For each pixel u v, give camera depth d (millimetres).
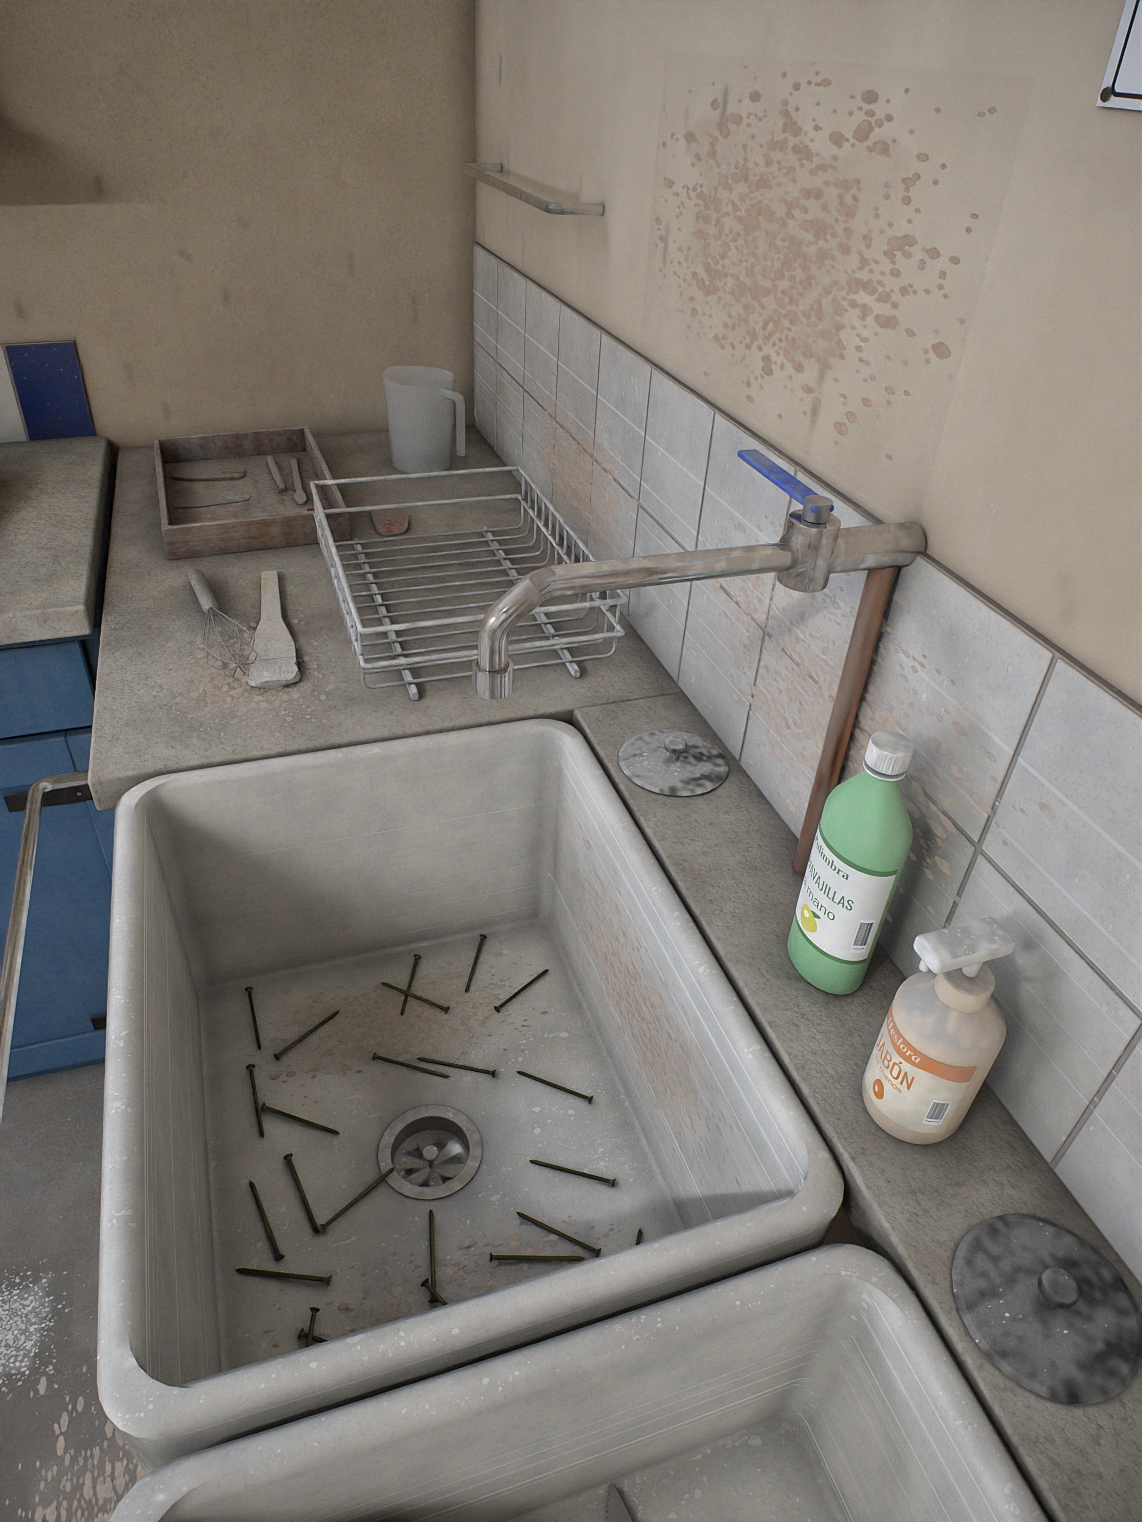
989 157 542
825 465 747
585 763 944
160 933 840
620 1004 933
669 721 1008
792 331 759
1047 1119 613
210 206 1420
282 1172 885
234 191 1419
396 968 1085
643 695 1046
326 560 1196
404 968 1087
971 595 607
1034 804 583
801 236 727
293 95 1372
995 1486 476
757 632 876
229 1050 988
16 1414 1220
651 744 965
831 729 744
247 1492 465
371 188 1474
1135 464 487
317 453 1463
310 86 1372
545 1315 537
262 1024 1016
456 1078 976
